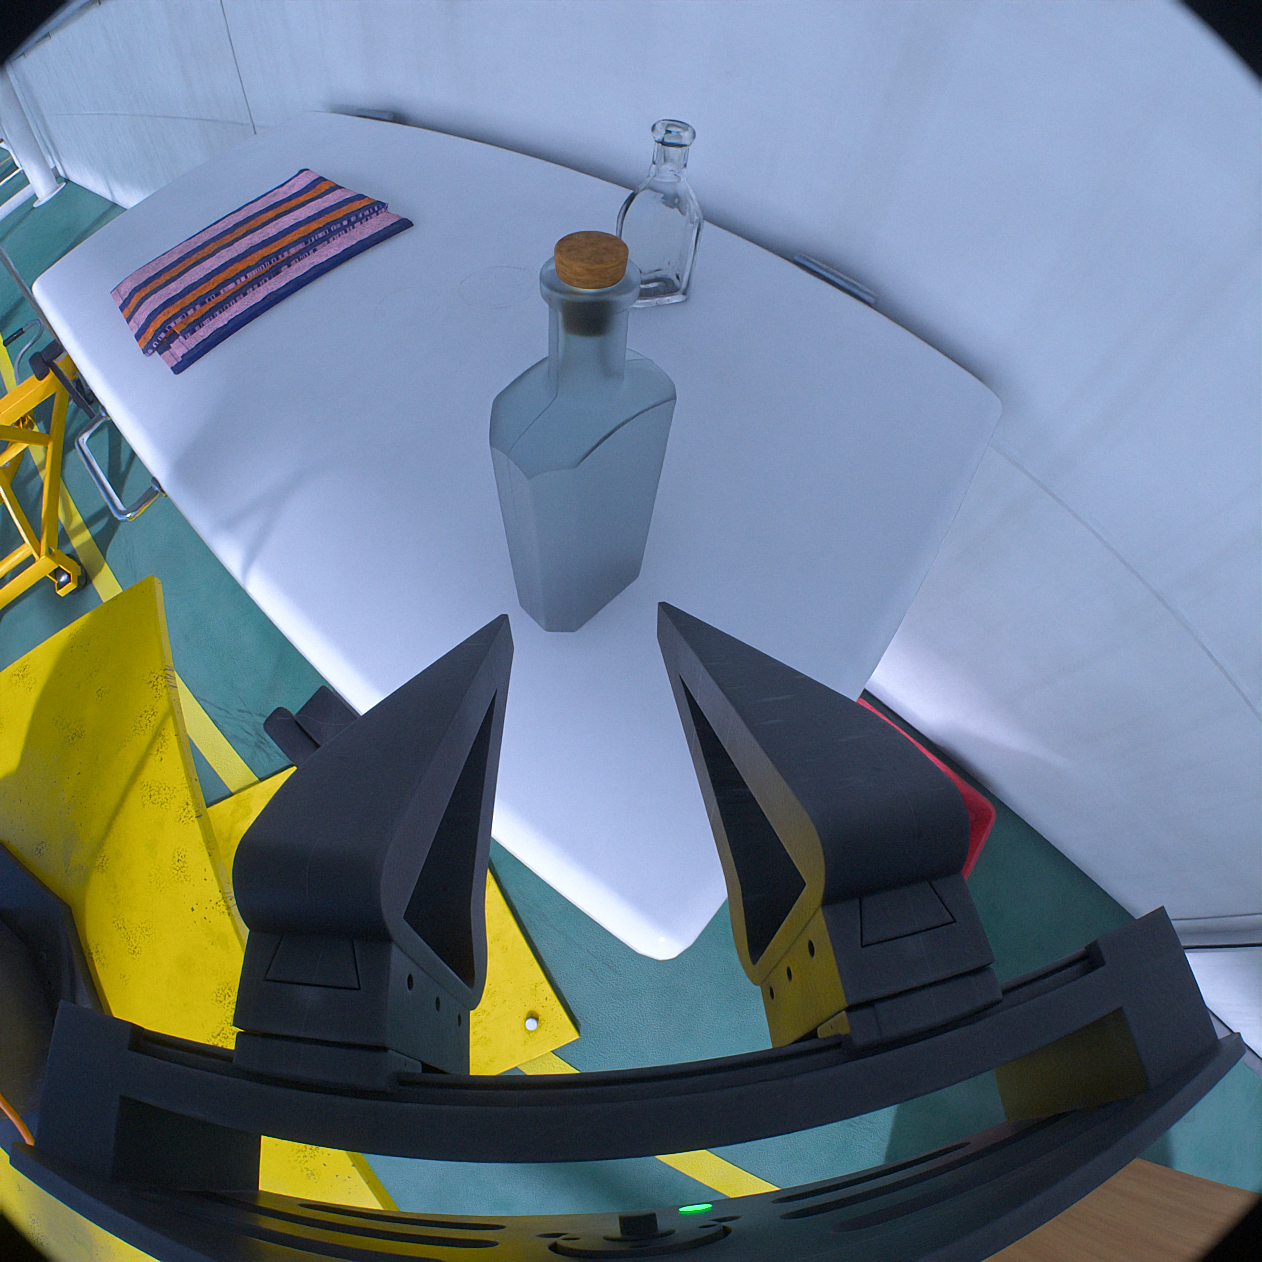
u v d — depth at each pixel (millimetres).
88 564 897
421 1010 60
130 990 198
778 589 302
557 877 245
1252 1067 639
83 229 1459
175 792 242
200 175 478
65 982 184
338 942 55
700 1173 631
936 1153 60
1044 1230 431
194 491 298
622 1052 703
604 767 261
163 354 338
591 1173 623
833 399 362
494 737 110
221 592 906
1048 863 844
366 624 276
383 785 68
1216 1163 541
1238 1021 643
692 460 329
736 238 433
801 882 92
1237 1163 524
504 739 261
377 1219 54
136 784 240
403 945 59
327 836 58
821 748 71
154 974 205
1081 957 53
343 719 282
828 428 351
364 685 266
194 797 244
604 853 246
